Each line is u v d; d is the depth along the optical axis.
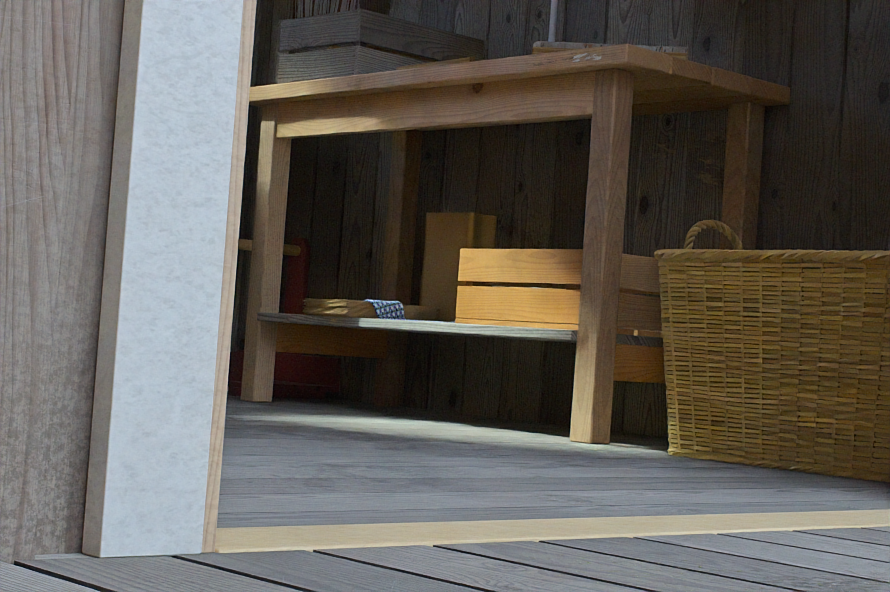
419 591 1.083
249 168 4.737
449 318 3.762
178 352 1.167
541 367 3.823
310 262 4.492
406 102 3.497
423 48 3.837
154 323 1.153
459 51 3.920
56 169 1.106
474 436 3.016
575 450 2.802
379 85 3.513
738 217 3.330
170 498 1.165
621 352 3.102
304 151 4.549
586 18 3.794
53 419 1.132
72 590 0.988
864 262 2.547
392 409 3.954
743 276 2.722
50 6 1.100
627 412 3.614
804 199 3.310
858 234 3.211
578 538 1.461
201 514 1.184
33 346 1.098
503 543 1.385
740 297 2.725
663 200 3.583
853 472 2.568
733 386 2.744
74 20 1.113
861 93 3.230
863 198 3.208
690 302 2.806
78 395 1.144
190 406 1.175
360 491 1.765
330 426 3.006
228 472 1.883
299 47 3.848
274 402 3.872
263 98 3.823
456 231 3.771
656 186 3.600
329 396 4.395
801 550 1.495
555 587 1.147
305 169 4.540
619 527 1.554
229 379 4.109
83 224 1.144
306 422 3.085
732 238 3.053
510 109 3.261
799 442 2.641
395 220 4.118
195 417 1.178
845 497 2.174
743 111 3.340
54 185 1.106
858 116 3.231
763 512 1.860
